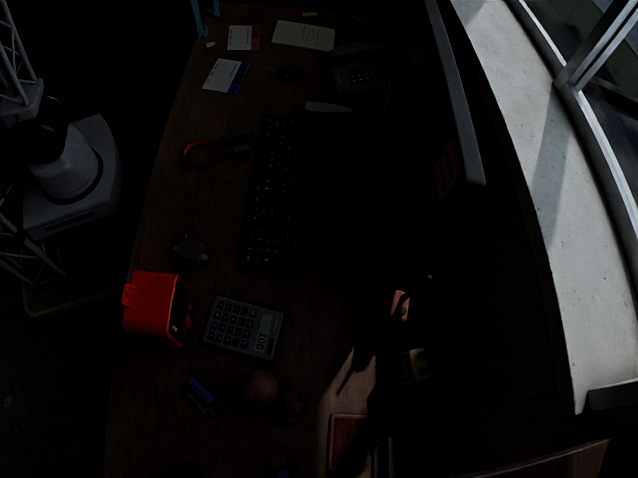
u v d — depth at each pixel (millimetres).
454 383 717
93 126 1014
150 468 557
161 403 615
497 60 662
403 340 744
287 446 618
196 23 783
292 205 818
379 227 856
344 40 1174
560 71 668
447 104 508
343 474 608
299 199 827
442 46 572
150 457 566
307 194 843
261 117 952
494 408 578
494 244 641
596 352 403
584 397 372
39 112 674
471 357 680
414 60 678
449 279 808
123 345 648
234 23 1136
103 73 1924
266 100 984
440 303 794
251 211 807
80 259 1150
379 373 706
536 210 491
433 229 558
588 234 492
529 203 504
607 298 445
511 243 589
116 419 584
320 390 675
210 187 834
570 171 548
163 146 865
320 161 915
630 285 464
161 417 603
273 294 746
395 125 775
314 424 644
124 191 1294
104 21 1690
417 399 692
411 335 752
